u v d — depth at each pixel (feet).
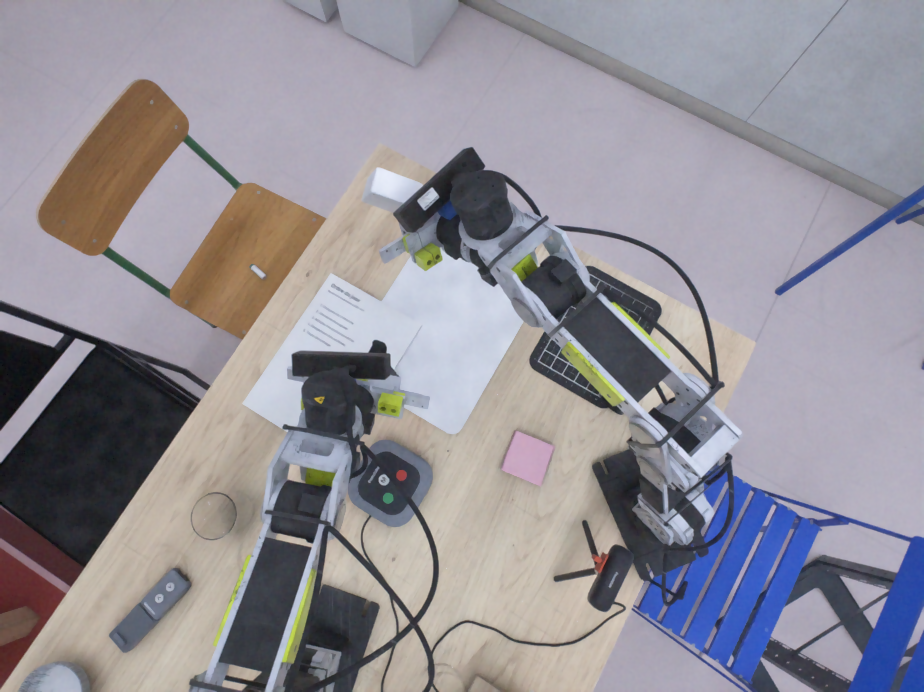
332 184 6.221
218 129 6.384
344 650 2.739
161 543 3.044
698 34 5.503
